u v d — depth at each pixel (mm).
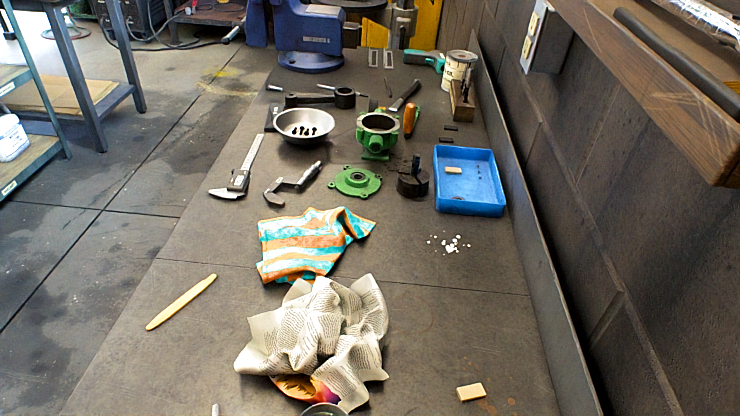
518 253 798
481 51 1433
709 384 365
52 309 1702
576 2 410
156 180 2365
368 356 551
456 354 631
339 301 620
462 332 660
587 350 578
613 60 332
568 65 721
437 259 774
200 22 3736
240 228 803
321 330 543
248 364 551
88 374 573
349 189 900
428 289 720
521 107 952
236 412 548
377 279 730
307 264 697
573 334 560
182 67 3502
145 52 3689
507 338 657
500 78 1155
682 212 419
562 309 596
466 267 764
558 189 715
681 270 412
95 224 2078
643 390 450
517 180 846
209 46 3877
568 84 714
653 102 277
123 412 538
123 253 1949
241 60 3681
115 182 2330
